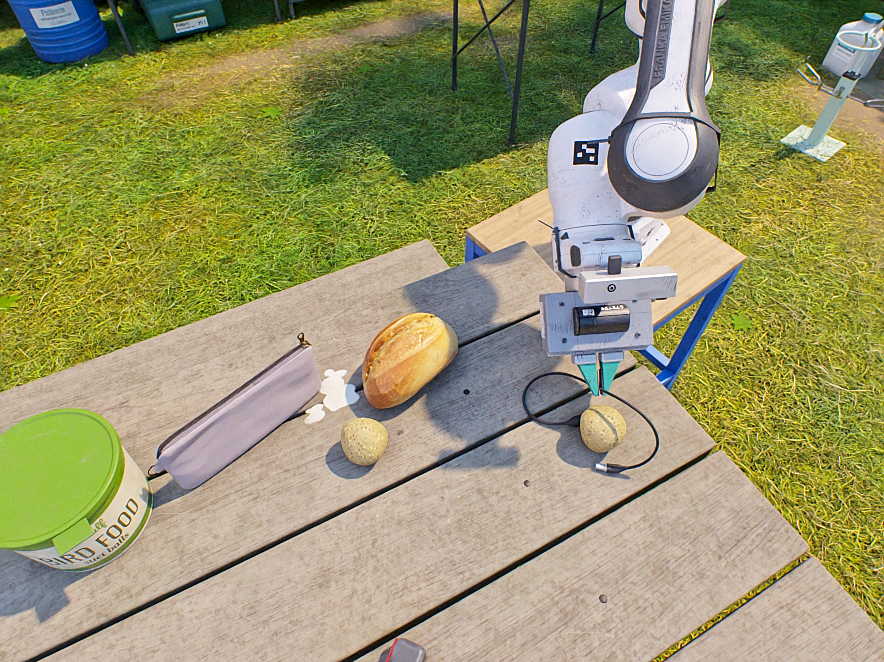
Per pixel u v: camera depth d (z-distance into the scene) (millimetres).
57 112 2572
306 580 598
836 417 1548
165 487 663
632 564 608
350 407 732
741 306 1816
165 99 2634
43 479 549
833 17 3200
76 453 566
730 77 2742
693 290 1118
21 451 568
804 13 3231
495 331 823
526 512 644
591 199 629
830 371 1654
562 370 767
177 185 2206
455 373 764
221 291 1865
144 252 1984
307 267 1934
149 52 2915
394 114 2540
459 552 616
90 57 2896
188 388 751
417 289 862
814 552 1332
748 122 2451
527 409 725
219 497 656
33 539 510
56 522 522
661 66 524
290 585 595
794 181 2231
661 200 533
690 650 555
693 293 1113
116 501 568
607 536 627
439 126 2456
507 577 600
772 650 555
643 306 653
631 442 699
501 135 2400
